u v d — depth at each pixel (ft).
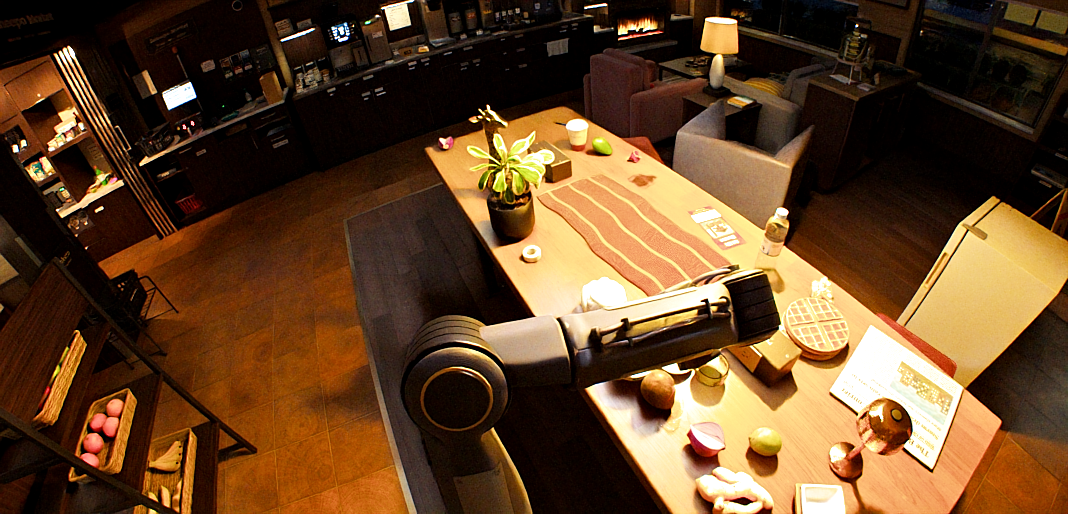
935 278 4.162
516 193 4.031
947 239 6.925
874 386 2.360
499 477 1.100
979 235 3.429
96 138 9.286
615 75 10.220
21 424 1.970
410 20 13.688
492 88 14.505
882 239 7.357
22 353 2.230
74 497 2.803
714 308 1.188
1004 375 4.339
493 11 13.872
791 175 5.989
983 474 3.461
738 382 2.705
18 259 5.317
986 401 4.169
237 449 5.493
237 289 9.195
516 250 4.222
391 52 14.021
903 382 2.307
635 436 2.553
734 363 2.833
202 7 10.273
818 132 8.238
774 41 13.925
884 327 2.732
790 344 2.579
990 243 3.330
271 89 11.333
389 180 12.255
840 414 2.310
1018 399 3.971
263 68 12.023
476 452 1.071
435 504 4.972
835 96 7.443
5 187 4.993
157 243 11.934
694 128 7.314
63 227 6.509
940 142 9.250
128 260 11.412
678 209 4.376
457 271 8.626
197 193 11.899
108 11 8.740
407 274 8.770
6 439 2.256
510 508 1.128
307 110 12.084
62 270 2.996
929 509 1.639
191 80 10.944
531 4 13.768
